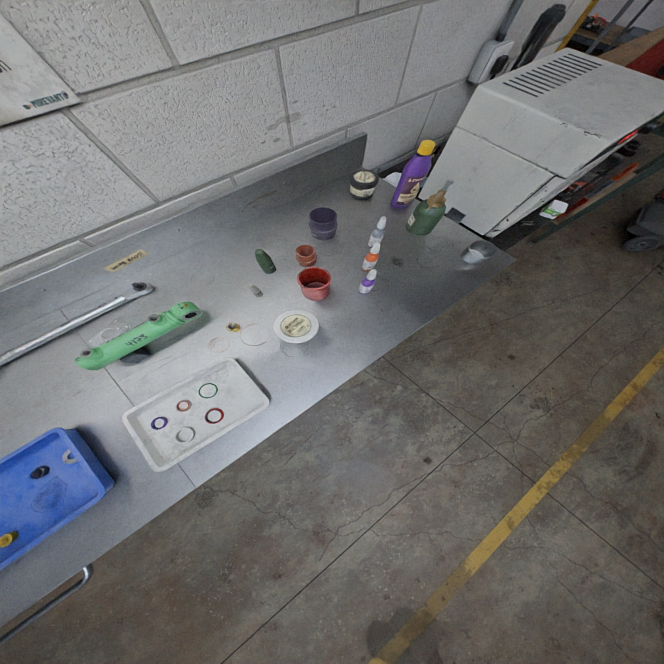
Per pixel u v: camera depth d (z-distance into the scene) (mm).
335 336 524
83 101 328
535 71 492
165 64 341
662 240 1533
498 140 515
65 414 456
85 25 278
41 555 377
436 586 1001
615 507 1115
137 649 919
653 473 1170
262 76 419
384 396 1290
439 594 991
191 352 506
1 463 396
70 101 316
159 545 1038
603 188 1573
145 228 497
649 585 1012
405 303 558
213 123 437
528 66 500
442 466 1168
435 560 1033
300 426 1227
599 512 1107
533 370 1356
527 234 743
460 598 988
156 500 407
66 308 540
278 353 508
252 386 458
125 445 437
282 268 590
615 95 463
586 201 1492
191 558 1023
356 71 510
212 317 537
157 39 317
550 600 989
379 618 961
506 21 610
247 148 514
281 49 403
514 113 464
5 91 281
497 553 1045
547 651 933
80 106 328
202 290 563
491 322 1466
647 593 1002
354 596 985
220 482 1129
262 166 574
